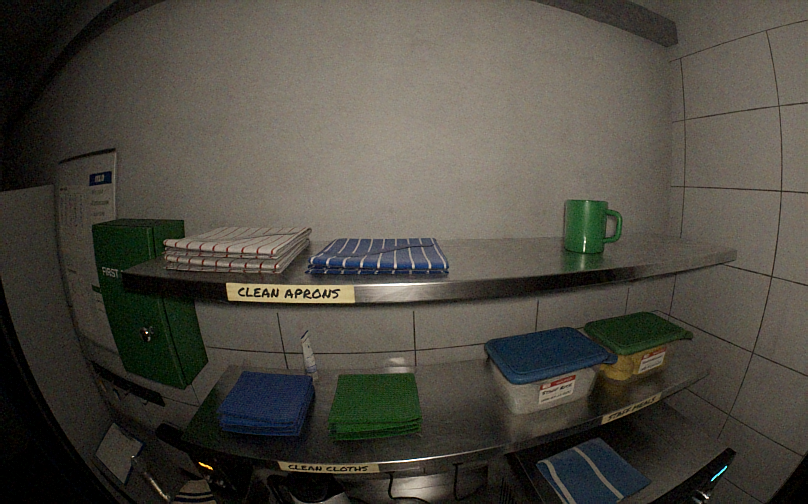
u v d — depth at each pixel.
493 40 0.639
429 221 0.634
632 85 0.762
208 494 0.338
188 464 0.362
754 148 0.564
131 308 0.333
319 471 0.328
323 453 0.352
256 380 0.452
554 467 0.488
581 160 0.729
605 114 0.741
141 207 0.432
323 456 0.345
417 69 0.598
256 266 0.326
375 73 0.574
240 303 0.526
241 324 0.528
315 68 0.536
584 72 0.713
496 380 0.556
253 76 0.498
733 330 0.599
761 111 0.533
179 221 0.455
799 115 0.435
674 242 0.650
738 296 0.600
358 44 0.556
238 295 0.289
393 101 0.591
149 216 0.442
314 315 0.577
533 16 0.661
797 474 0.241
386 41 0.573
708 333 0.673
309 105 0.541
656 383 0.550
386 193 0.604
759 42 0.497
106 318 0.369
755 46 0.511
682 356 0.643
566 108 0.705
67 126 0.263
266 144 0.522
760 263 0.549
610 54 0.734
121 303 0.323
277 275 0.332
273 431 0.360
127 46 0.353
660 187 0.820
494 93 0.651
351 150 0.576
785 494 0.231
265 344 0.547
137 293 0.341
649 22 0.711
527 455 0.548
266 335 0.547
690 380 0.550
